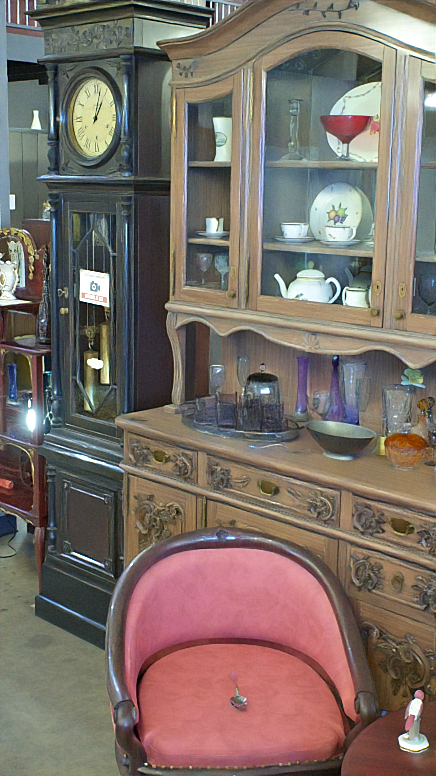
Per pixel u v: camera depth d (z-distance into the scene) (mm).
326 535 2957
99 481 3917
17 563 4841
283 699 2626
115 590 2760
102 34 3579
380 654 2874
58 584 4158
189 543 2942
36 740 3322
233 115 3220
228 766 2435
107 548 3925
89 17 3603
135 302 3689
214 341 7233
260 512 3107
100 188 3704
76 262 3888
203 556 2948
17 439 4312
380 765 2139
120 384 3794
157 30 3547
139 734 2512
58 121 3814
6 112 4845
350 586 2913
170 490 3402
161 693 2653
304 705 2602
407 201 2817
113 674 2540
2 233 4576
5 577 4670
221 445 3190
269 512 3081
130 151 3569
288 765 2449
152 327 3769
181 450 3332
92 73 3657
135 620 2748
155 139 3641
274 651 2907
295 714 2556
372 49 2831
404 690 2830
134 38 3478
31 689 3653
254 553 2965
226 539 2961
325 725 2519
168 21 3567
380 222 2888
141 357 3752
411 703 2207
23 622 4201
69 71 3763
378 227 2895
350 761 2152
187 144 3391
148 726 2506
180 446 3344
